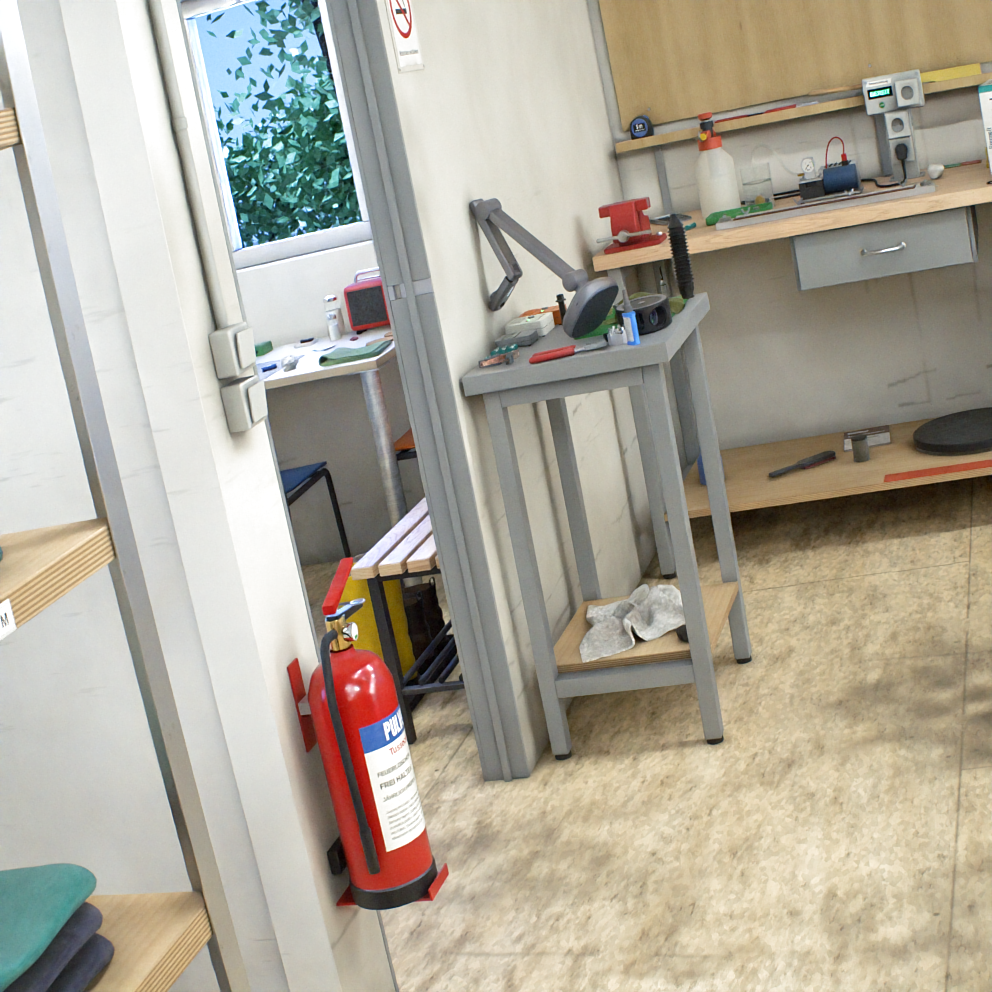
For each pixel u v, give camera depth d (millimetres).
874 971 2708
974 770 3304
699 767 3651
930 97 4997
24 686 2857
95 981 1460
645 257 4684
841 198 4567
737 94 5154
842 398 5332
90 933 1448
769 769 3555
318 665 2717
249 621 2628
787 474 5001
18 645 2837
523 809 3661
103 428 1487
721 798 3479
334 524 5981
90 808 2885
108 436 1494
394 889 2720
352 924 2843
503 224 3824
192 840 1552
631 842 3386
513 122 4292
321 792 2792
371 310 5560
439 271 3632
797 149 5163
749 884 3101
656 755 3768
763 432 5439
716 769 3620
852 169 4784
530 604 3787
